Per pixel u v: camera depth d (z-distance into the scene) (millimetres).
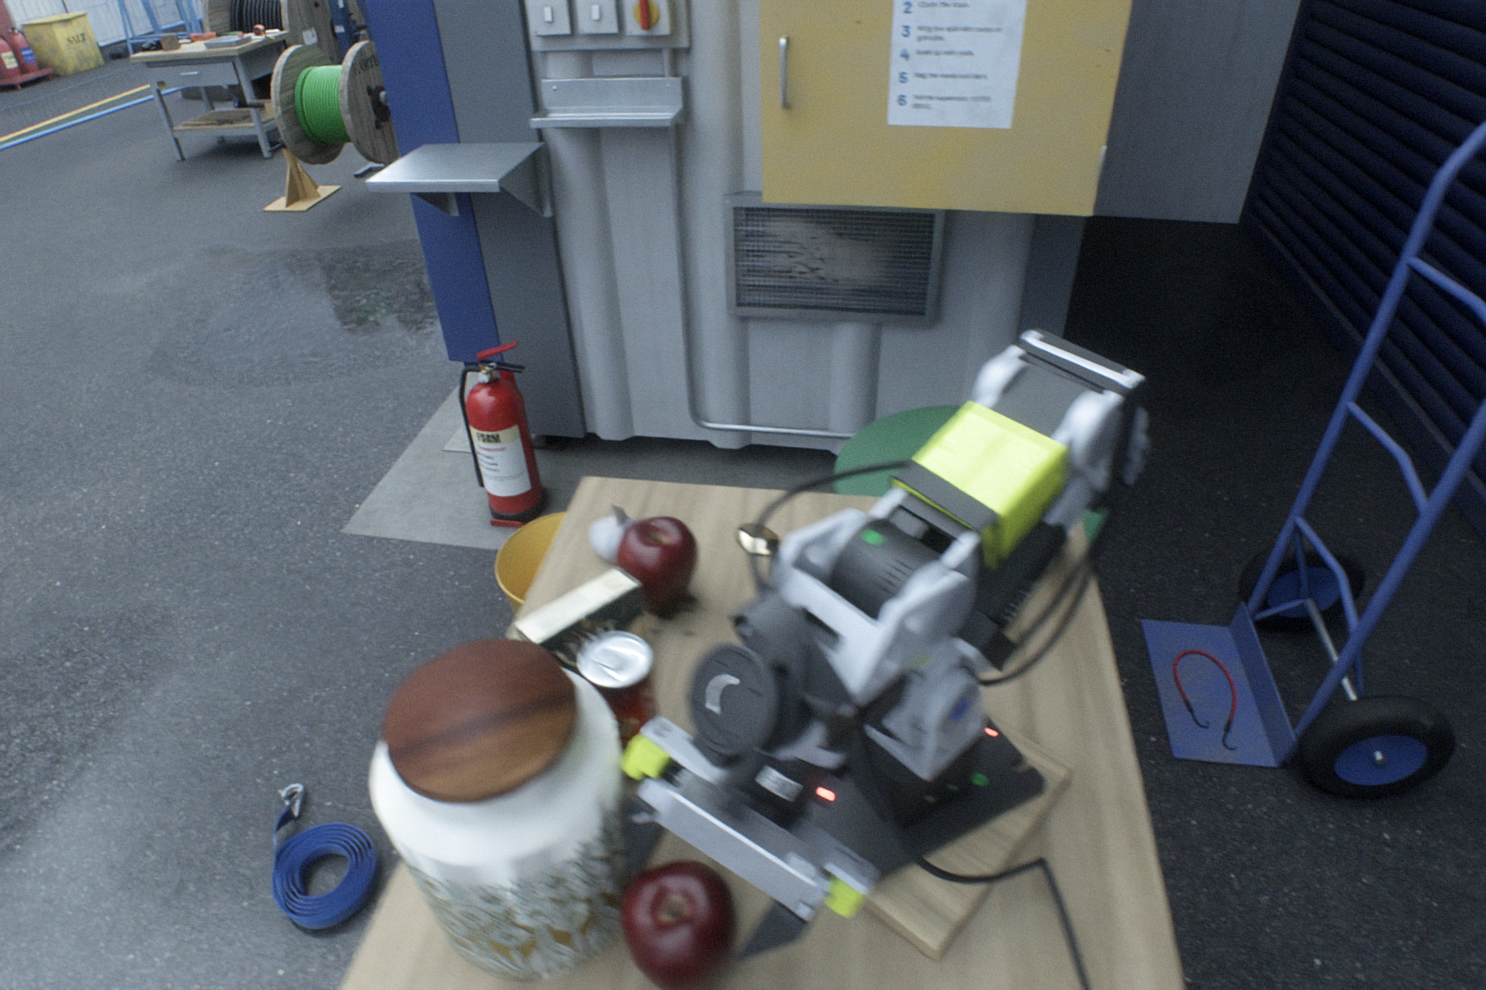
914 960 567
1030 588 564
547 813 489
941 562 471
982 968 559
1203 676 1781
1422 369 2424
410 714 507
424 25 1846
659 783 527
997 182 1501
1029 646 787
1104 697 735
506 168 1812
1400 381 2549
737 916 543
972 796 636
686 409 2380
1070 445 500
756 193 1958
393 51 1894
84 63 9275
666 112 1861
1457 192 2292
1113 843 626
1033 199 1506
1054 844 629
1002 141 1458
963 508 483
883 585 466
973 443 512
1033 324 2002
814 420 2322
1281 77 3422
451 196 2086
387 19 1852
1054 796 645
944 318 2074
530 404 2431
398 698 517
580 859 509
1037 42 1353
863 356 2145
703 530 942
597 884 537
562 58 1844
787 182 1577
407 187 1795
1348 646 1405
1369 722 1404
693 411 2333
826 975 562
